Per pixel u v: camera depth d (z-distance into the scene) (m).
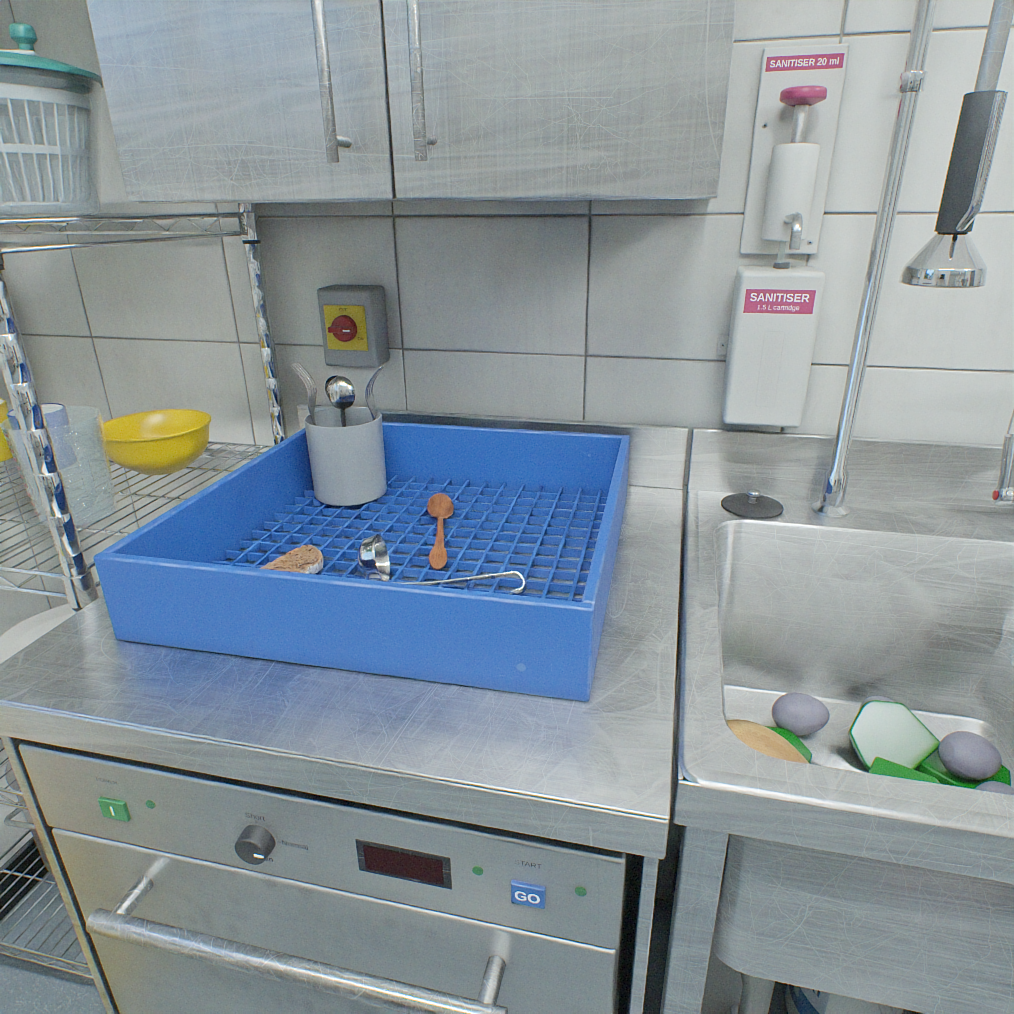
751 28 0.877
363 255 1.104
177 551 0.811
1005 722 0.996
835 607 1.022
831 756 0.970
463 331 1.115
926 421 1.009
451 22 0.666
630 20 0.633
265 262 1.145
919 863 0.536
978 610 0.976
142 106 0.766
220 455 1.212
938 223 0.641
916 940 0.626
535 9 0.646
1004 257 0.910
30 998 1.284
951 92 0.856
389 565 0.845
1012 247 0.904
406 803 0.582
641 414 1.101
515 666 0.644
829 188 0.924
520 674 0.646
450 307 1.104
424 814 0.583
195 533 0.840
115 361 1.288
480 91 0.684
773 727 0.993
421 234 1.070
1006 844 0.511
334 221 1.093
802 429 1.054
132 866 0.736
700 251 0.990
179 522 0.810
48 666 0.702
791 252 0.954
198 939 0.670
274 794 0.640
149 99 0.761
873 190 0.914
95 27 0.744
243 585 0.675
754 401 0.963
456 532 0.957
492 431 1.080
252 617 0.689
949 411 0.997
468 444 1.098
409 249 1.083
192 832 0.689
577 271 1.039
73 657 0.715
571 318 1.068
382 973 0.708
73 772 0.695
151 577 0.696
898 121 0.825
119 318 1.250
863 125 0.889
